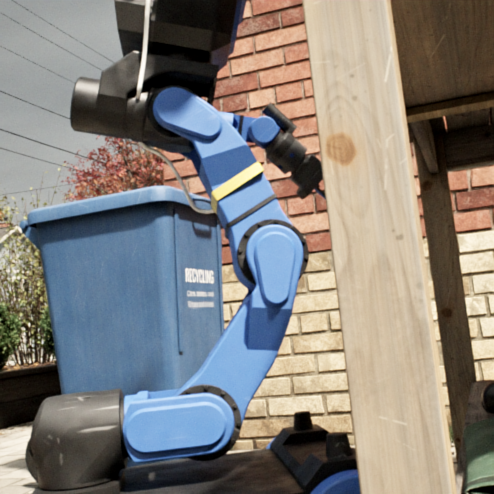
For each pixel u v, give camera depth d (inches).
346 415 98.90
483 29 32.90
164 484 51.91
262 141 67.35
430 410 20.69
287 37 106.38
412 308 21.11
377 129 21.91
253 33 108.38
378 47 22.11
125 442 49.66
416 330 21.01
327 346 100.45
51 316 91.53
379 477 21.01
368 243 21.71
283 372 102.31
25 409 176.05
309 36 22.90
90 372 88.89
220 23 54.29
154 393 56.78
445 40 33.77
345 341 21.69
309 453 53.70
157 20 53.61
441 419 20.60
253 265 52.25
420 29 32.14
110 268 88.09
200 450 50.10
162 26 53.79
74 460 49.67
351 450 47.40
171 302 85.72
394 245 21.44
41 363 366.03
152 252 85.90
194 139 53.57
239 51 108.82
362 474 21.19
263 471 52.93
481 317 94.09
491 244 94.27
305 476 46.76
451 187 96.58
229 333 52.89
